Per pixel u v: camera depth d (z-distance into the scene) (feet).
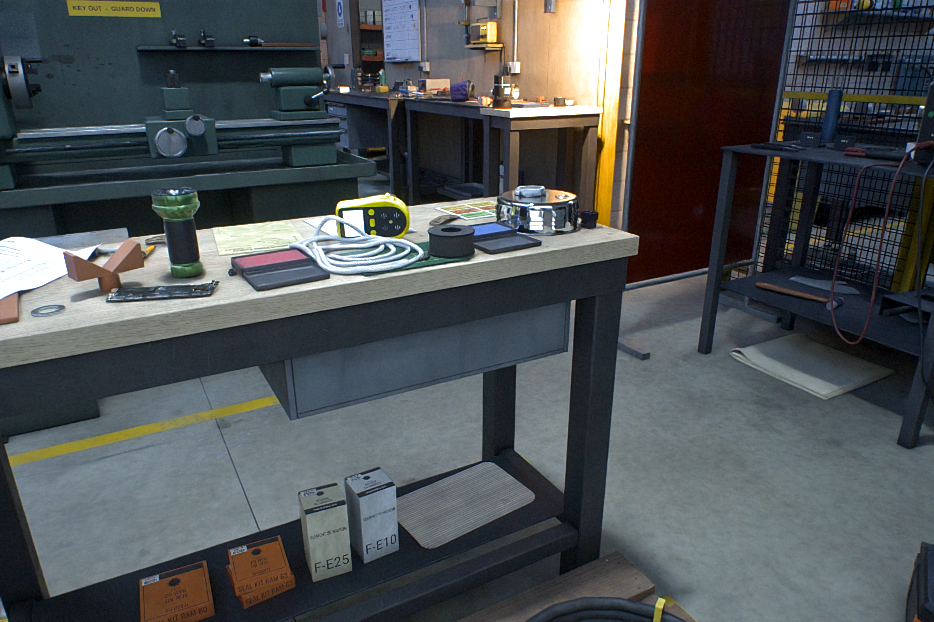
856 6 15.978
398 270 3.296
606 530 5.664
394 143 16.947
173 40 7.849
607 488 6.225
